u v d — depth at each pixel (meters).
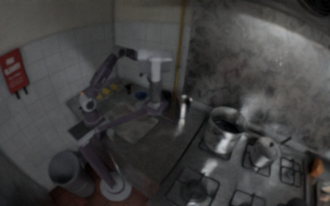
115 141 0.728
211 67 0.824
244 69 0.705
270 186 0.496
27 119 0.668
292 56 0.492
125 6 0.954
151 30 0.939
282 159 0.635
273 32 0.506
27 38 0.505
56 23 0.659
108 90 1.098
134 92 1.186
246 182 0.548
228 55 0.725
